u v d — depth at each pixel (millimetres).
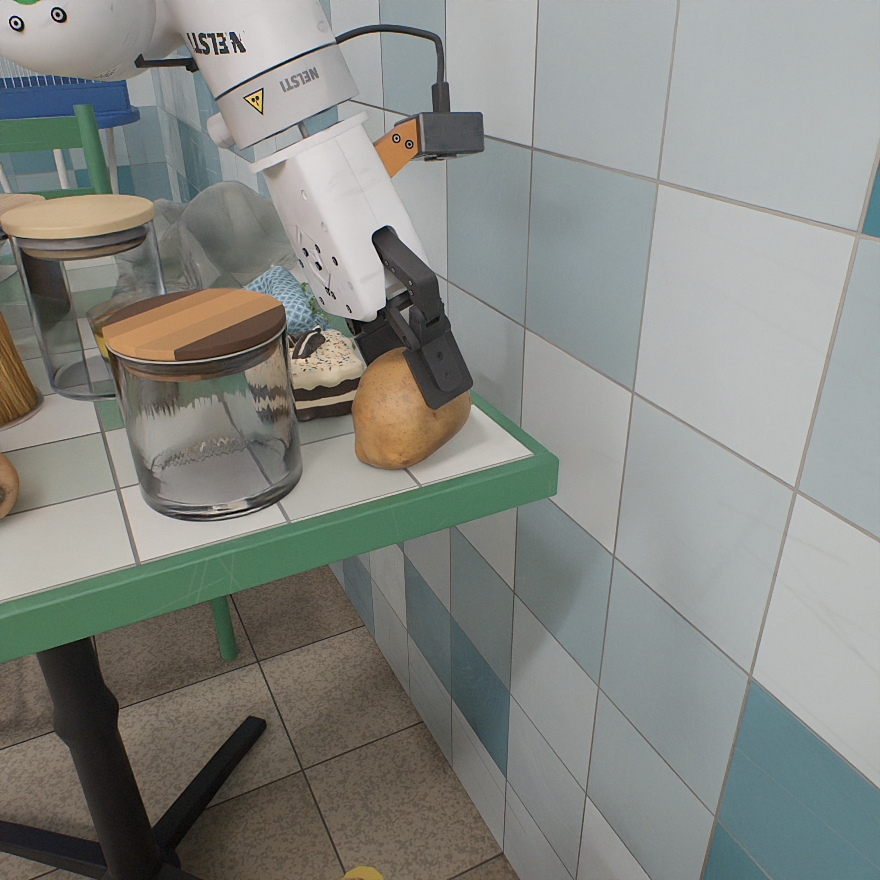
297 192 434
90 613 416
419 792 1151
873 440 411
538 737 877
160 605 434
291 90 411
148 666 1376
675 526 575
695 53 458
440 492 489
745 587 523
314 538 461
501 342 745
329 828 1103
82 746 844
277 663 1378
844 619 455
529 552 793
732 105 443
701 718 600
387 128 865
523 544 801
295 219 459
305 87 413
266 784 1166
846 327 410
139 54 420
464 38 680
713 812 614
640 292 550
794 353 444
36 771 1191
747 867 591
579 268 607
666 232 513
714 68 448
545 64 587
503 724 961
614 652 691
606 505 649
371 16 836
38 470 517
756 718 544
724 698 570
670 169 497
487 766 1045
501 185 681
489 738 1015
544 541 760
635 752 698
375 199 430
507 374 749
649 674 650
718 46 442
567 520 711
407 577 1166
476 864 1054
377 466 502
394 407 477
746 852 588
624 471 616
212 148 1695
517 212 668
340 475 506
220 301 472
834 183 398
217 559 437
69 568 427
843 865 501
